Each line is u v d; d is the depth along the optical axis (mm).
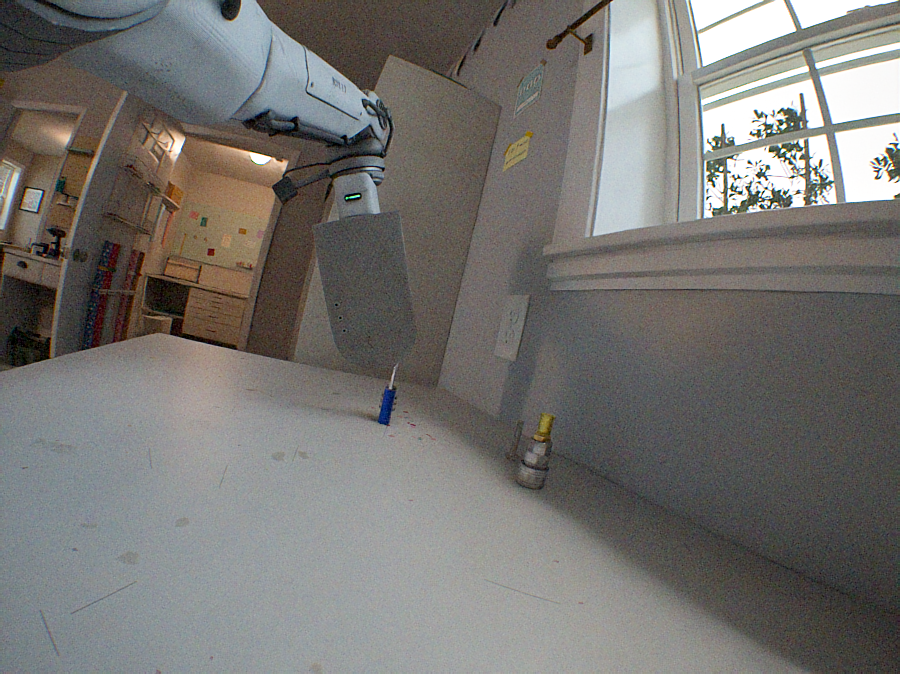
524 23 803
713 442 247
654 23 516
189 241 3701
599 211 451
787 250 197
